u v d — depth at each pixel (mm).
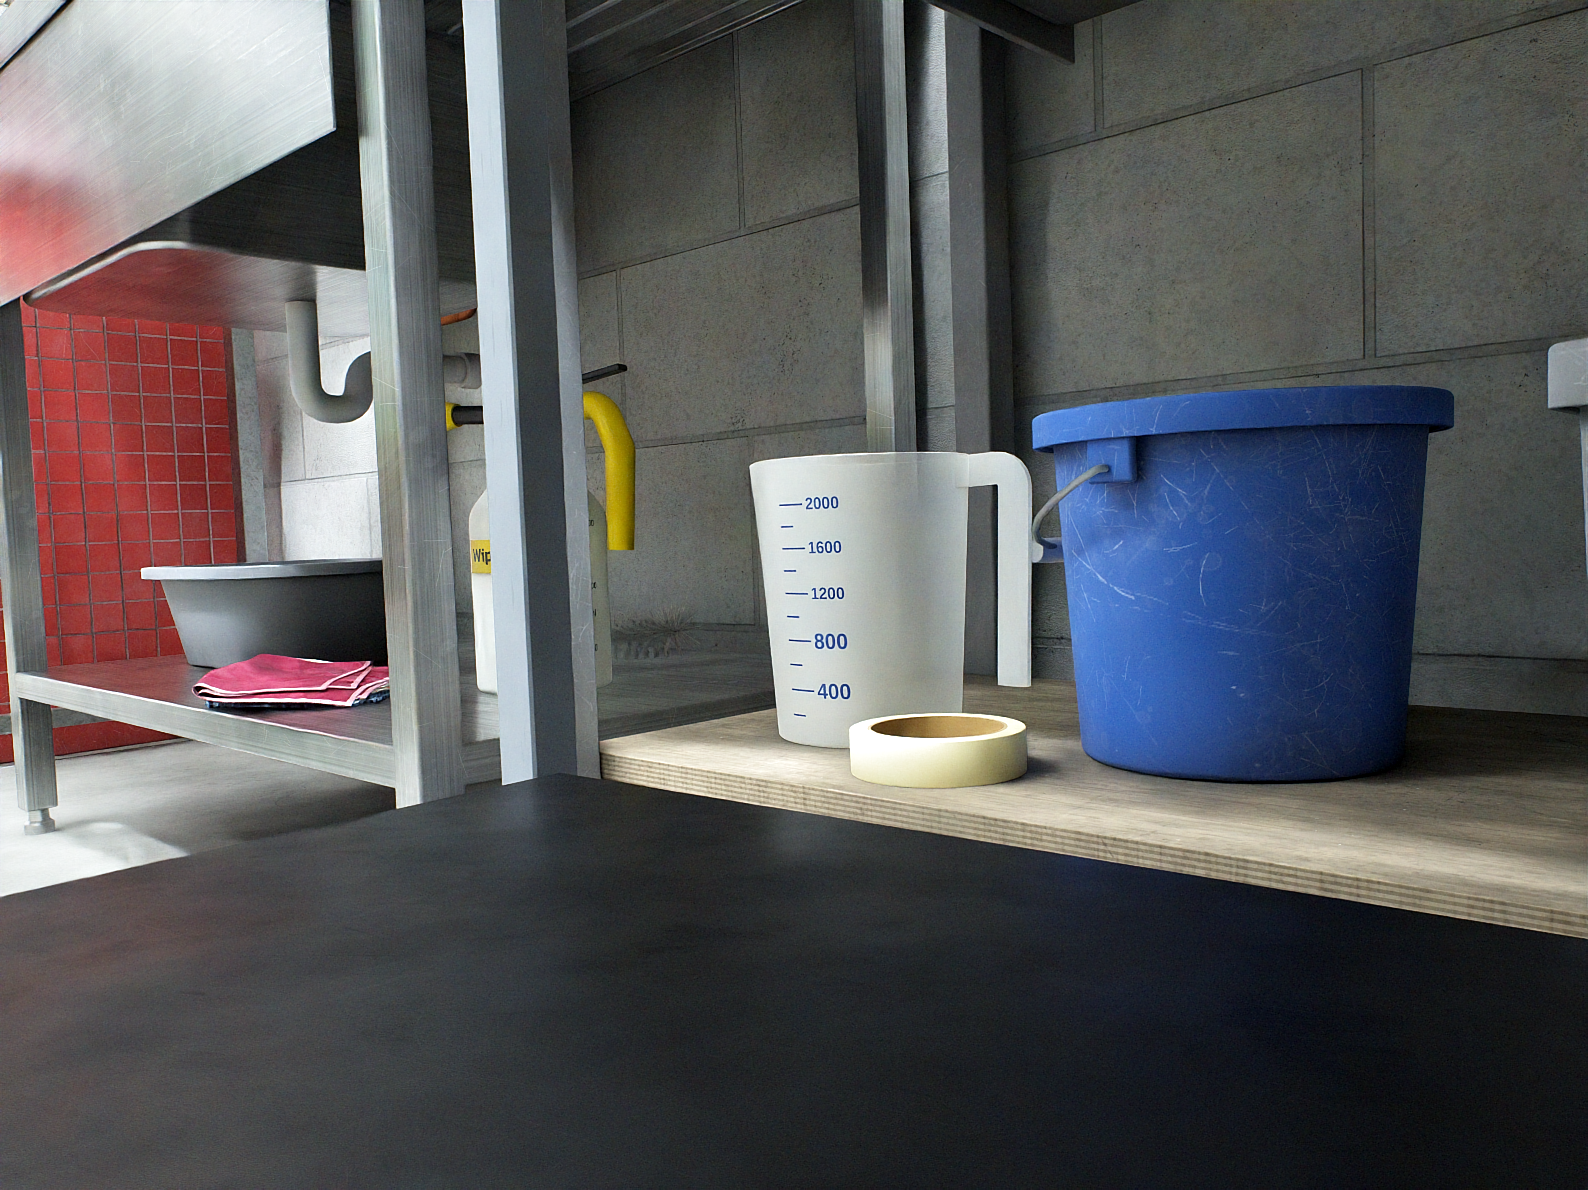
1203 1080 199
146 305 1482
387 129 811
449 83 1391
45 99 1218
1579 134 841
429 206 834
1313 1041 212
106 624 2136
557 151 773
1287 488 620
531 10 562
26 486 1492
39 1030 237
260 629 1376
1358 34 934
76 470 2098
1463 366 901
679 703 1020
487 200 562
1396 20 915
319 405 1509
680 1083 205
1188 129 1031
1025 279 1149
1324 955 252
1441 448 915
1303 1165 172
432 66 1375
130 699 1216
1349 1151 175
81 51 1140
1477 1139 177
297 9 846
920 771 663
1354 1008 225
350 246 1319
